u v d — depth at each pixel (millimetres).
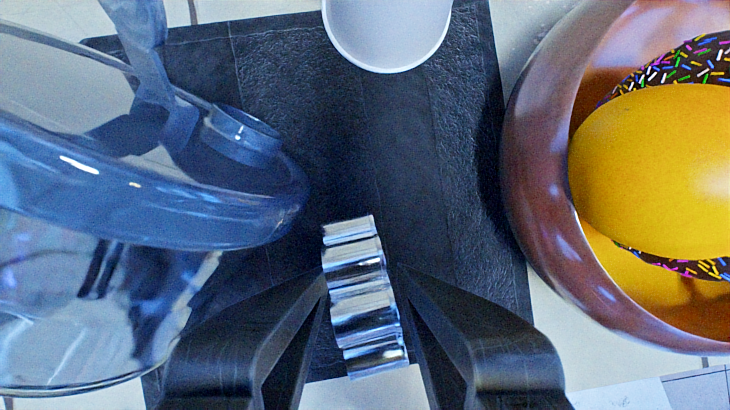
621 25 174
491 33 192
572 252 137
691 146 93
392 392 198
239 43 187
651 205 100
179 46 186
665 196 97
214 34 187
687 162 93
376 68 188
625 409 369
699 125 93
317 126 190
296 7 192
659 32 178
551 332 202
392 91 191
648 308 176
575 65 133
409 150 192
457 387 95
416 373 199
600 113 121
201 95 187
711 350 140
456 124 193
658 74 132
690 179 93
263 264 190
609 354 203
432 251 194
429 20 153
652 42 180
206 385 63
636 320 137
